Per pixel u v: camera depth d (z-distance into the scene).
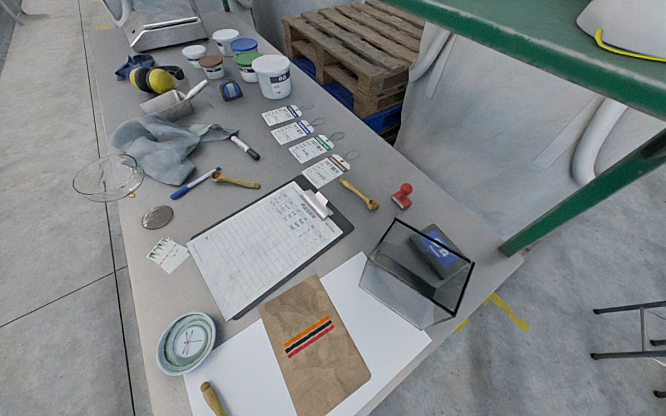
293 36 1.842
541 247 1.477
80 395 1.016
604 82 0.183
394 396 1.036
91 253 1.392
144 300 0.461
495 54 0.834
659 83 0.163
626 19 0.188
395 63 1.381
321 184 0.643
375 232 0.560
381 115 1.559
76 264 1.351
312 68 1.905
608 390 1.064
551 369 1.106
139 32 1.036
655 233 1.554
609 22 0.197
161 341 0.403
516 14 0.240
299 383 0.388
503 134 0.932
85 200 1.613
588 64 0.185
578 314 1.250
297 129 0.781
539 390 1.059
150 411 0.990
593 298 1.301
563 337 1.185
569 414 1.013
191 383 0.386
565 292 1.317
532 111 0.823
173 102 0.832
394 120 1.729
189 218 0.572
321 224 0.566
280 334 0.429
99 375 1.057
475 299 0.475
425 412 1.007
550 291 1.318
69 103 2.273
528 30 0.215
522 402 1.033
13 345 1.117
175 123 0.787
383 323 0.445
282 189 0.626
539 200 0.963
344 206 0.603
